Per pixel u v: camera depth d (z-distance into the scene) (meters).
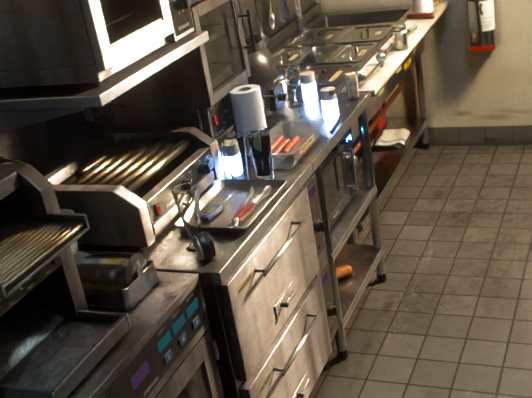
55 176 2.456
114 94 2.058
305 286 2.666
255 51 2.859
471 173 4.492
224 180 2.599
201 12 2.586
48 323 1.916
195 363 2.097
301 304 2.651
